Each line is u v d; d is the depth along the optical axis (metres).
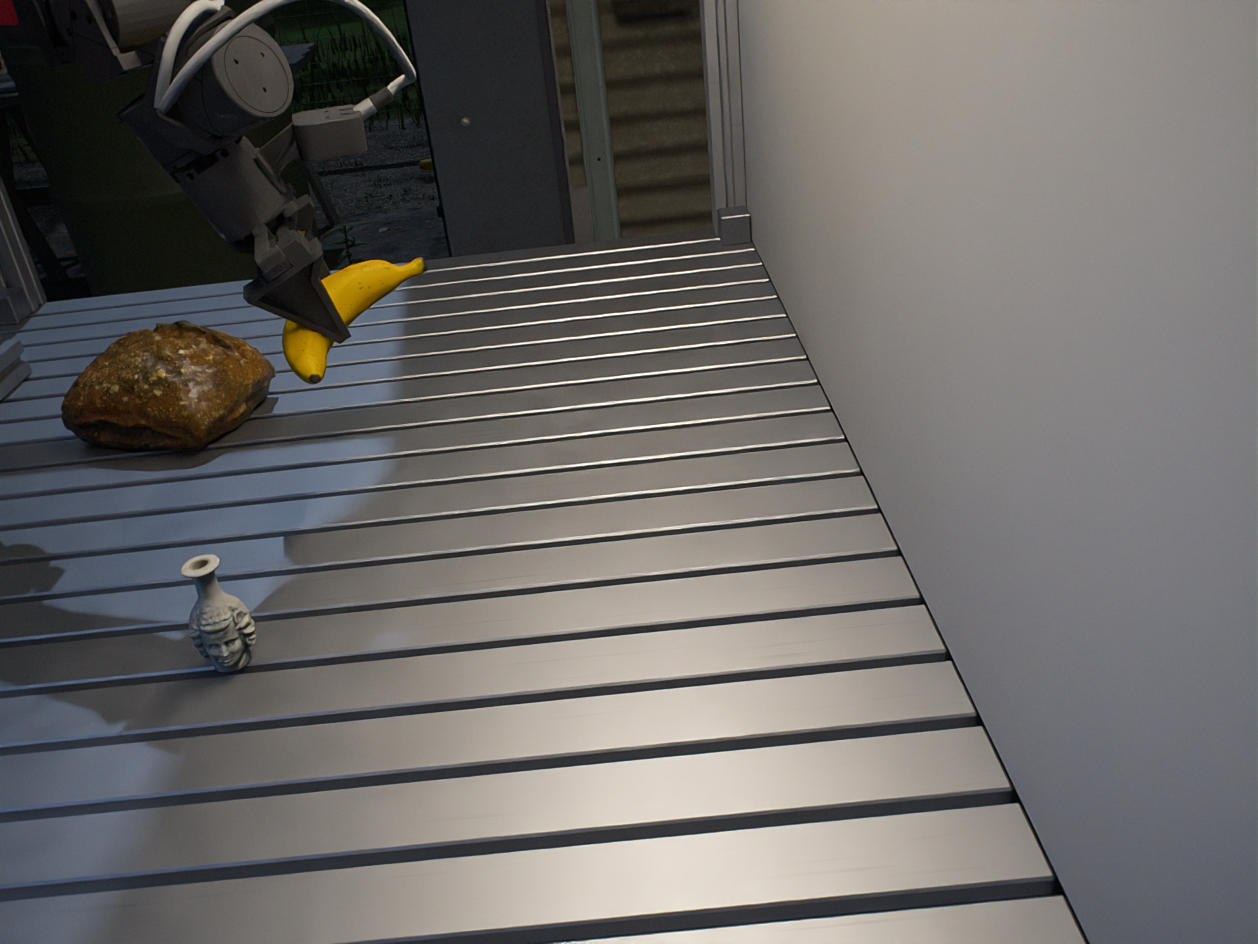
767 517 0.774
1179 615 0.349
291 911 0.515
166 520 0.861
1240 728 0.319
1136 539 0.373
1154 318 0.344
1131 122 0.346
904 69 0.592
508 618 0.700
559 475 0.858
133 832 0.571
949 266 0.550
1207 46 0.298
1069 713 0.452
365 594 0.741
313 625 0.716
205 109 0.671
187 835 0.565
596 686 0.635
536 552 0.765
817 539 0.742
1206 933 0.353
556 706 0.622
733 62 1.248
